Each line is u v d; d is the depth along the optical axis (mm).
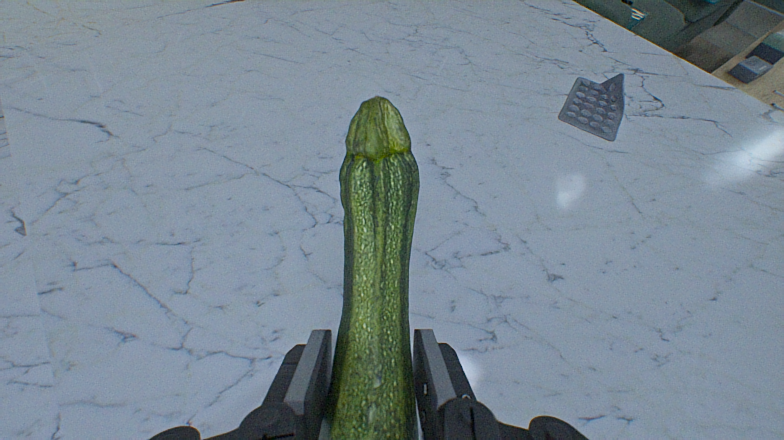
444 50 387
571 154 306
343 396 93
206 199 250
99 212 238
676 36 1537
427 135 306
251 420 68
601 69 389
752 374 208
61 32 352
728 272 248
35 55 328
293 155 281
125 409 175
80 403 175
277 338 199
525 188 279
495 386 194
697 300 234
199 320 202
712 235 266
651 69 397
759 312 232
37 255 217
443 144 301
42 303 201
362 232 109
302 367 88
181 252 225
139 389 180
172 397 179
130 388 180
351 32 394
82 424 170
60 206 238
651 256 251
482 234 251
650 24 1269
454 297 222
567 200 275
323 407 97
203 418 175
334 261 230
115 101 301
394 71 357
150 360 188
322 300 214
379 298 103
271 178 266
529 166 294
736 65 1096
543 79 369
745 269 251
